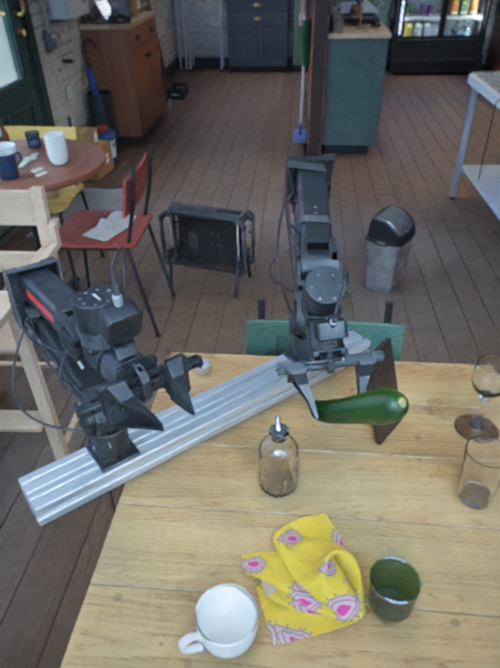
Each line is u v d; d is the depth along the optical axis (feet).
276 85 23.438
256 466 3.227
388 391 2.542
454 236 11.350
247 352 4.629
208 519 2.937
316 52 14.306
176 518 2.946
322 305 2.762
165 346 8.424
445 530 2.862
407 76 24.336
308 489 3.086
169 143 16.965
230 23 24.549
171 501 3.036
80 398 2.848
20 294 3.163
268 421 3.528
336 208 12.656
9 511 6.027
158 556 2.767
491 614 2.512
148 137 17.518
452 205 12.661
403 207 12.631
